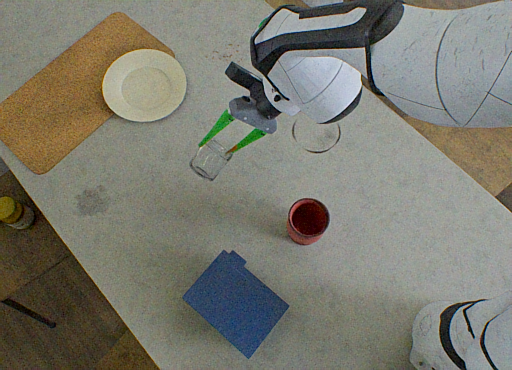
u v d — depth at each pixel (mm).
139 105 1029
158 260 902
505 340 484
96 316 1574
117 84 1037
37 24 1131
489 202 942
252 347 782
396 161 979
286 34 505
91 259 905
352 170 972
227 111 739
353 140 1000
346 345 839
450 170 970
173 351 838
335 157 985
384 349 836
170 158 987
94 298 1597
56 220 936
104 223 933
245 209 941
